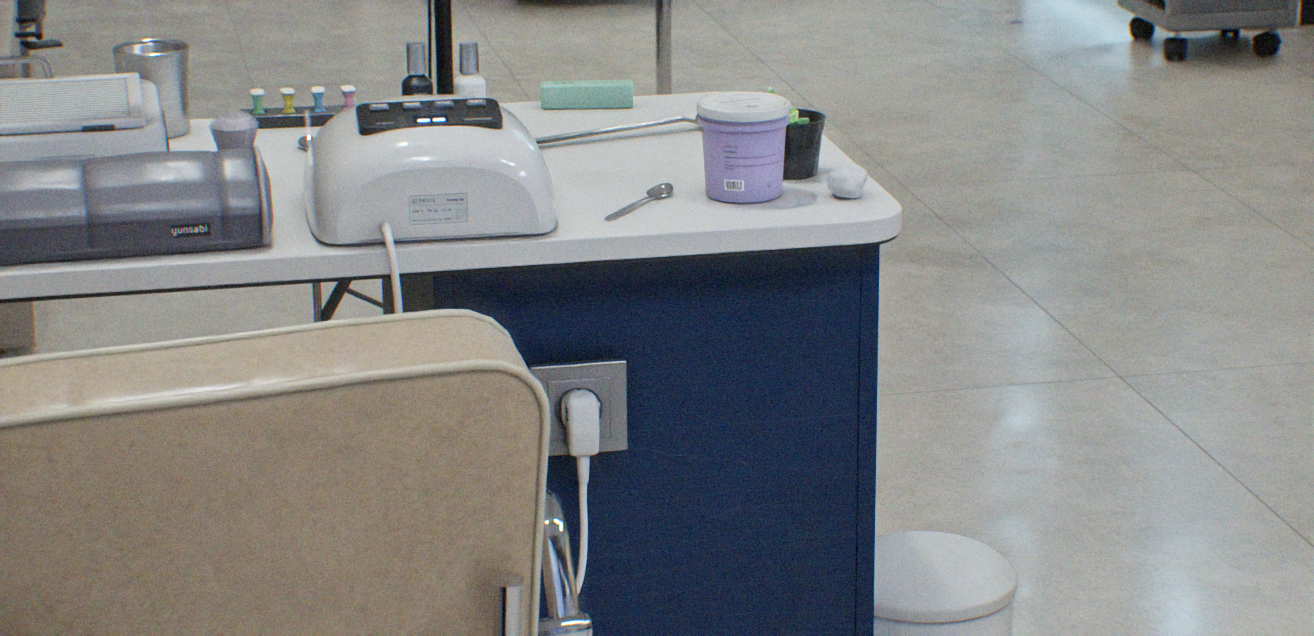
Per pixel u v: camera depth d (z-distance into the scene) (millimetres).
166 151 2381
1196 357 4496
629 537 2517
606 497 2501
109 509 1804
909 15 7169
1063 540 3752
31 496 1782
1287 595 3571
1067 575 3636
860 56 6695
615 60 6663
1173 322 4674
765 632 2573
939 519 3827
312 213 2390
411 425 1861
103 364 1817
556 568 2047
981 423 4199
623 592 2531
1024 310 4741
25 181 2319
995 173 5625
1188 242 5138
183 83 2731
